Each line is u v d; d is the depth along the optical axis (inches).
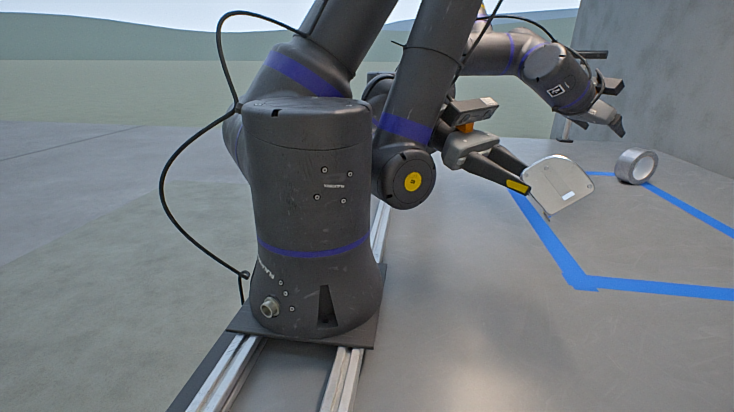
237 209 118.48
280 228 16.44
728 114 52.14
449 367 17.98
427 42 19.68
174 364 58.63
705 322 21.22
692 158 58.26
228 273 83.40
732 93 51.71
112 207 119.49
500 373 17.66
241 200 125.94
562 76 29.94
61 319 68.42
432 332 20.26
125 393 53.52
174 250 93.10
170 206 120.40
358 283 18.36
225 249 93.79
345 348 17.53
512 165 22.96
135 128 250.49
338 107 15.26
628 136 75.82
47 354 60.38
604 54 60.30
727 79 52.69
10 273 82.70
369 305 18.89
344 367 16.71
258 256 18.85
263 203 16.44
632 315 21.75
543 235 31.54
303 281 17.26
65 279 80.66
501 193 41.35
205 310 71.18
